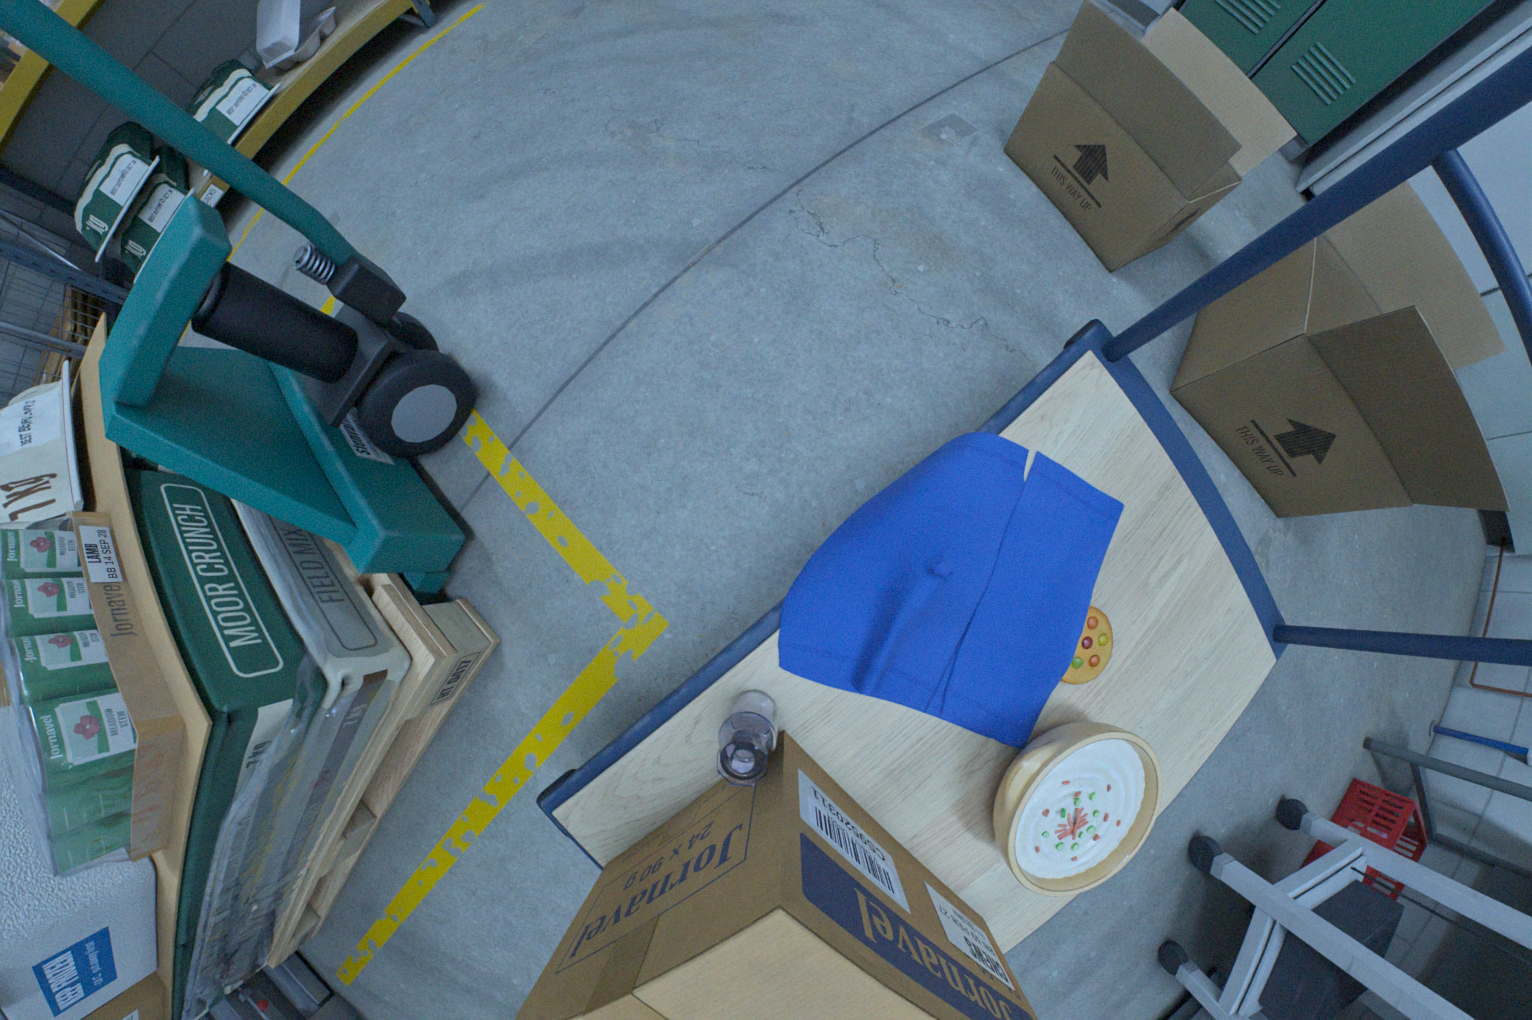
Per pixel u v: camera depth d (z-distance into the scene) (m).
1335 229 0.319
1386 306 0.324
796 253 0.599
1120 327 0.599
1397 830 0.403
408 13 0.646
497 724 0.570
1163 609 0.383
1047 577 0.378
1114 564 0.385
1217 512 0.396
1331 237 0.332
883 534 0.380
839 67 0.620
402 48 0.635
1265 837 0.562
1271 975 0.334
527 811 0.564
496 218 0.603
